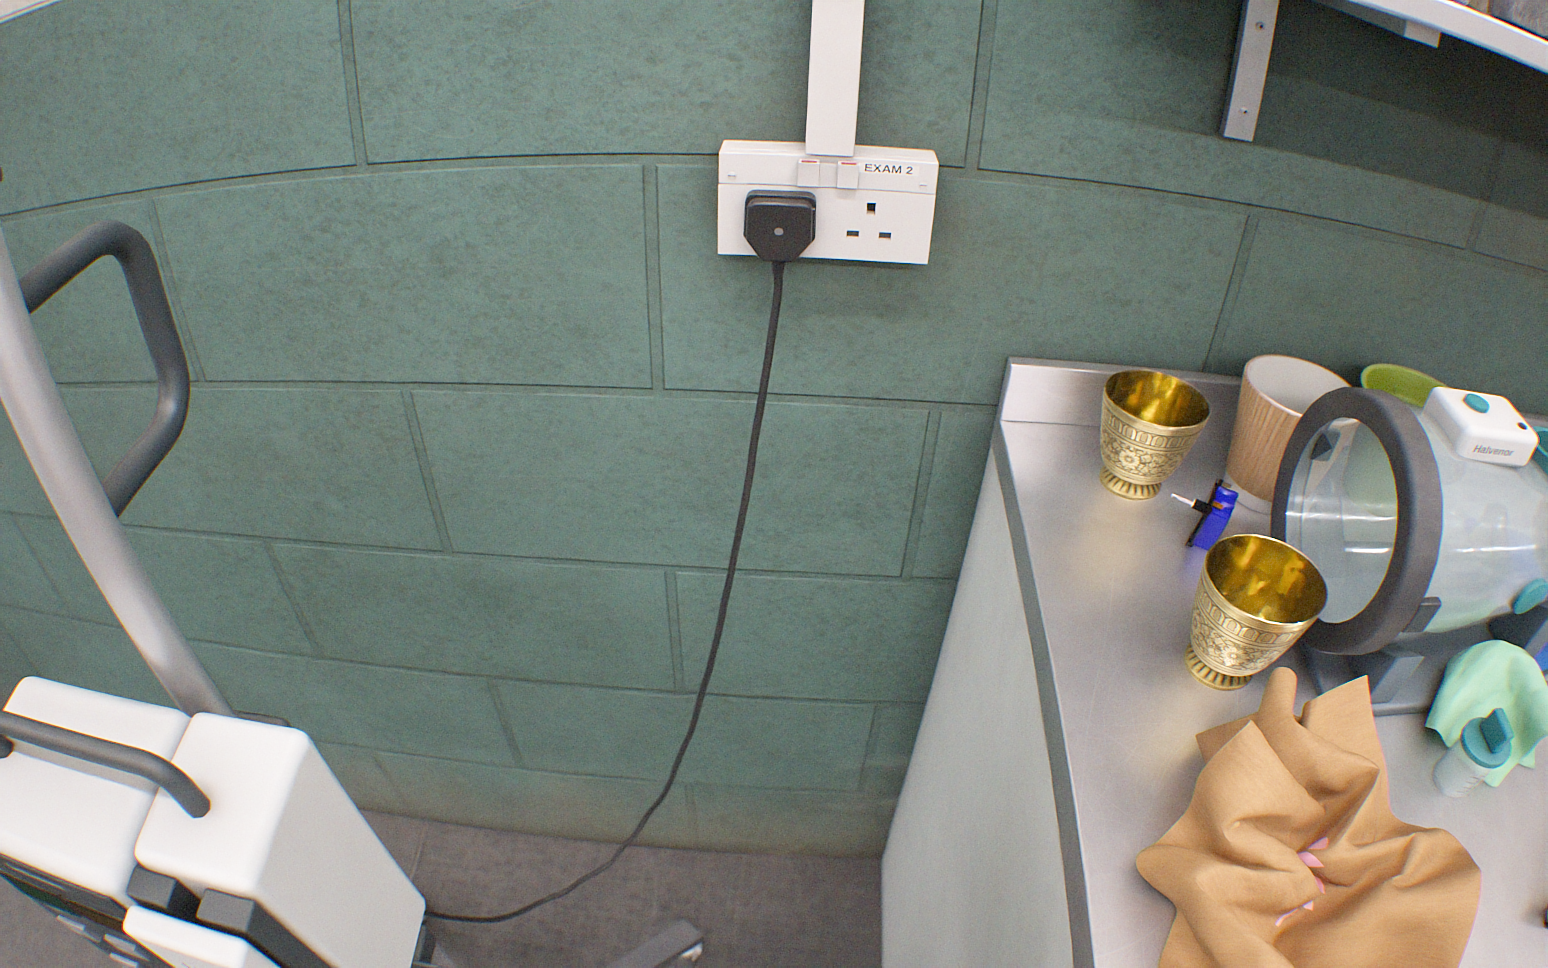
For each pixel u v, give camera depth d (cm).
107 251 33.5
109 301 73.9
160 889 31.8
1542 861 41.7
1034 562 64.8
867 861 137.1
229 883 32.1
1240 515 69.5
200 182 65.9
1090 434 77.5
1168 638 59.1
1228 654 52.0
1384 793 46.8
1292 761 44.6
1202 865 39.5
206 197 66.9
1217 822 41.4
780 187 63.7
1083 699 55.0
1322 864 39.7
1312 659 55.9
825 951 124.1
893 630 99.8
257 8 55.6
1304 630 49.8
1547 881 40.4
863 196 63.9
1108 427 67.5
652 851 137.3
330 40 58.1
